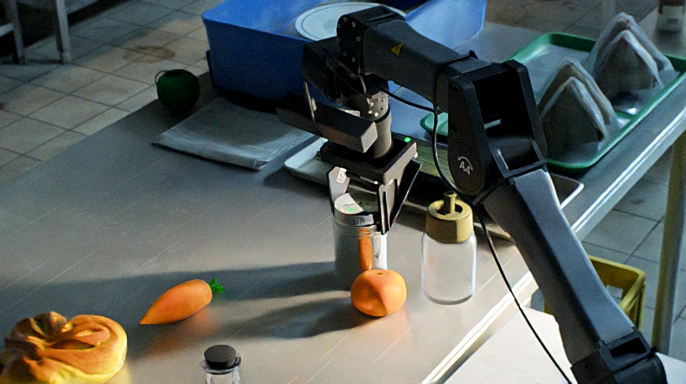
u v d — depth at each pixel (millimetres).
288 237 1728
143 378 1457
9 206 1830
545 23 4616
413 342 1503
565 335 1250
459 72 1287
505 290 1595
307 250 1696
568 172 1857
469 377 1438
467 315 1549
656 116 2028
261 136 1999
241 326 1543
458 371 1448
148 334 1535
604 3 3739
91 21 4781
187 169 1916
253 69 2106
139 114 2096
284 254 1689
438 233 1525
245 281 1633
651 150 1941
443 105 1315
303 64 1548
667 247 2335
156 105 2126
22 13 4881
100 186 1876
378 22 1418
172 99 2085
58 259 1696
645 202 3426
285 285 1622
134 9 4881
